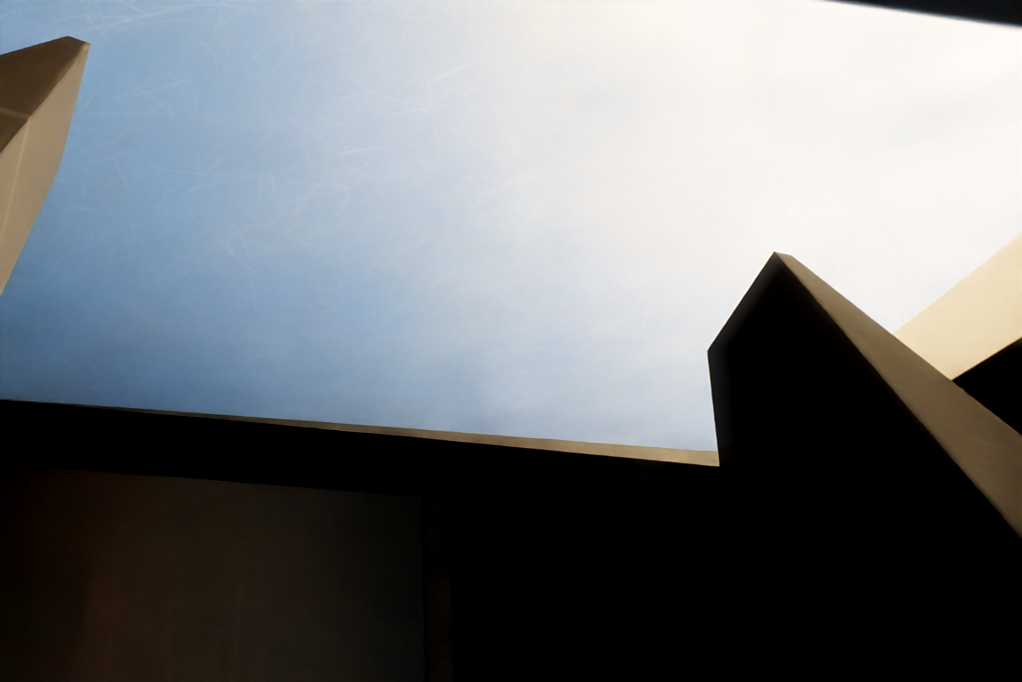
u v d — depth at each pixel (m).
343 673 1.574
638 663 1.452
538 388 0.510
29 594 1.519
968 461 0.078
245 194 0.385
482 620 1.963
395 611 1.623
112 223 0.399
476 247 0.413
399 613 1.623
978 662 0.072
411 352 0.481
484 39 0.323
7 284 0.432
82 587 1.537
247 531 1.617
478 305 0.448
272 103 0.346
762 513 0.093
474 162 0.371
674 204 0.392
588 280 0.433
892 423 0.082
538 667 1.731
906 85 0.341
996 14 0.321
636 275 0.430
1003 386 2.875
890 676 0.084
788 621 0.088
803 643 0.086
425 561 1.671
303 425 0.582
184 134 0.358
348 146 0.364
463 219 0.398
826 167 0.375
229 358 0.484
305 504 1.651
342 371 0.495
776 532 0.091
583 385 0.508
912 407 0.082
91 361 0.485
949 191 0.387
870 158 0.371
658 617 1.444
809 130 0.359
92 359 0.483
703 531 3.764
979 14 0.320
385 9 0.313
